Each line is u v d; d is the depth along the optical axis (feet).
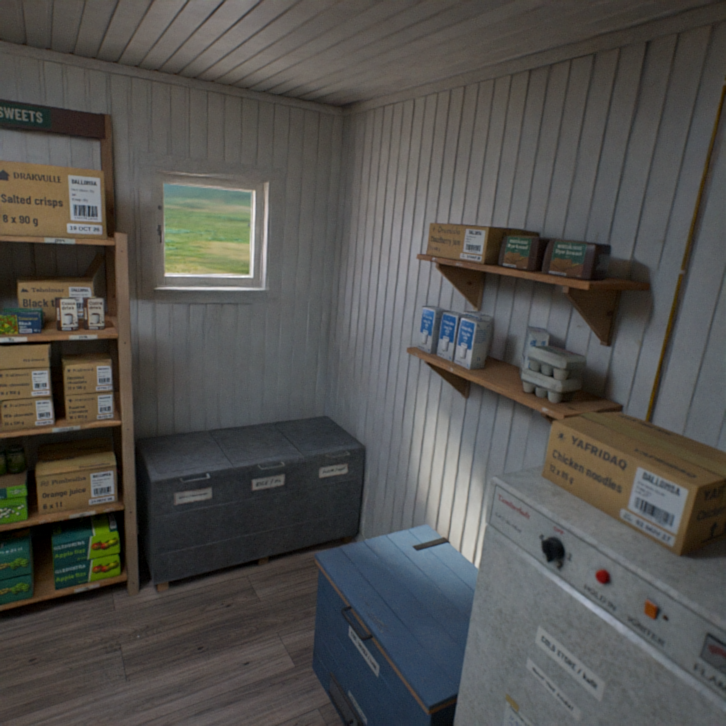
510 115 6.234
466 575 6.566
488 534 3.820
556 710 3.374
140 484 8.898
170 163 8.422
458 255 5.935
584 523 3.232
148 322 8.917
